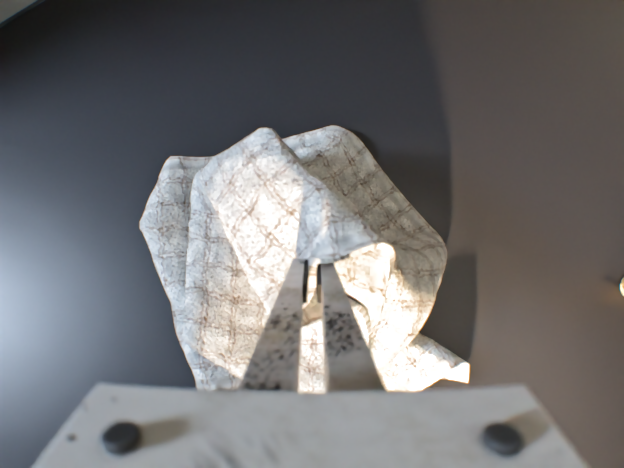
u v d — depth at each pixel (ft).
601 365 0.883
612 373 0.881
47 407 0.794
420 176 0.942
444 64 1.005
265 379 0.307
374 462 0.166
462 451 0.170
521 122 0.988
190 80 0.955
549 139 0.985
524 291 0.906
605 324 0.903
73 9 0.980
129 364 0.825
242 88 0.958
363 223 0.586
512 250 0.922
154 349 0.835
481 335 0.881
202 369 0.792
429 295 0.760
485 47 1.025
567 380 0.872
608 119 1.012
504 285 0.906
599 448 0.845
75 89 0.935
